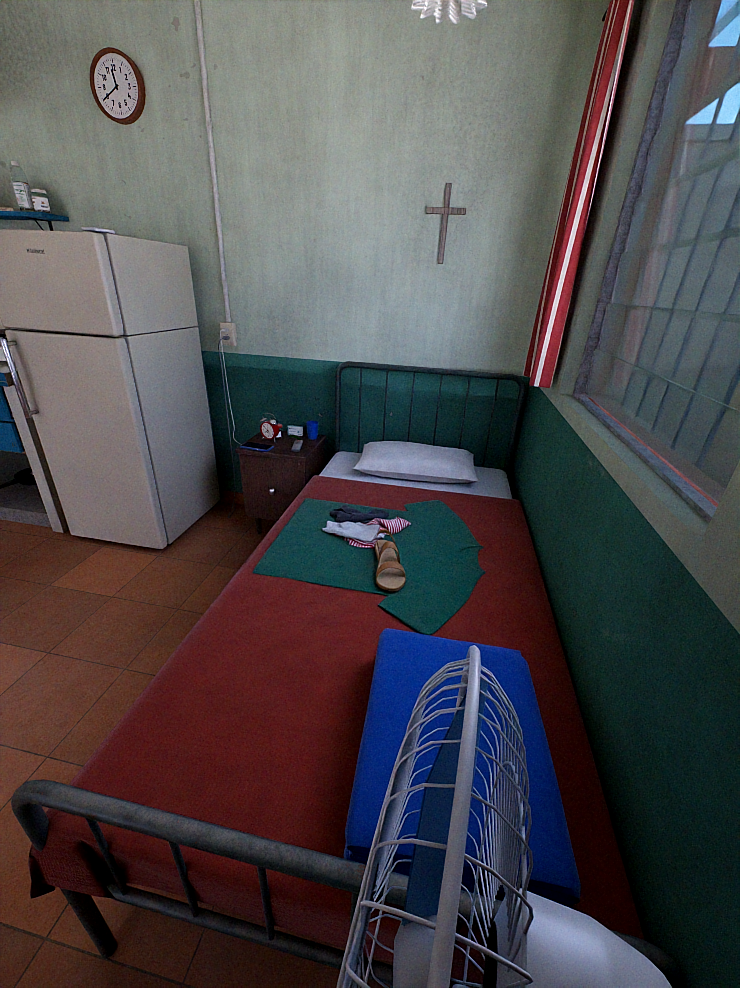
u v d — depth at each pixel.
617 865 0.670
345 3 1.597
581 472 1.157
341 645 1.055
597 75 1.273
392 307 2.031
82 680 1.496
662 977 0.249
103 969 0.879
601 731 0.846
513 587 1.288
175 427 2.134
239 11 1.667
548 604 1.229
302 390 2.303
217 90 1.792
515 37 1.549
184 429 2.211
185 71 1.784
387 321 2.063
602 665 0.879
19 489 2.572
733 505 0.557
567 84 1.576
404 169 1.786
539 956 0.242
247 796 0.736
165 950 0.908
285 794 0.740
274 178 1.892
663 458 0.933
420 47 1.610
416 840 0.182
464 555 1.430
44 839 0.684
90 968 0.879
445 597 1.227
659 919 0.598
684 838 0.568
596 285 1.334
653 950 0.491
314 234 1.959
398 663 0.879
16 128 2.008
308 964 0.899
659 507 0.738
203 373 2.317
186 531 2.399
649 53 1.093
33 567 2.048
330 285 2.042
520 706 0.800
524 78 1.592
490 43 1.568
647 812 0.658
